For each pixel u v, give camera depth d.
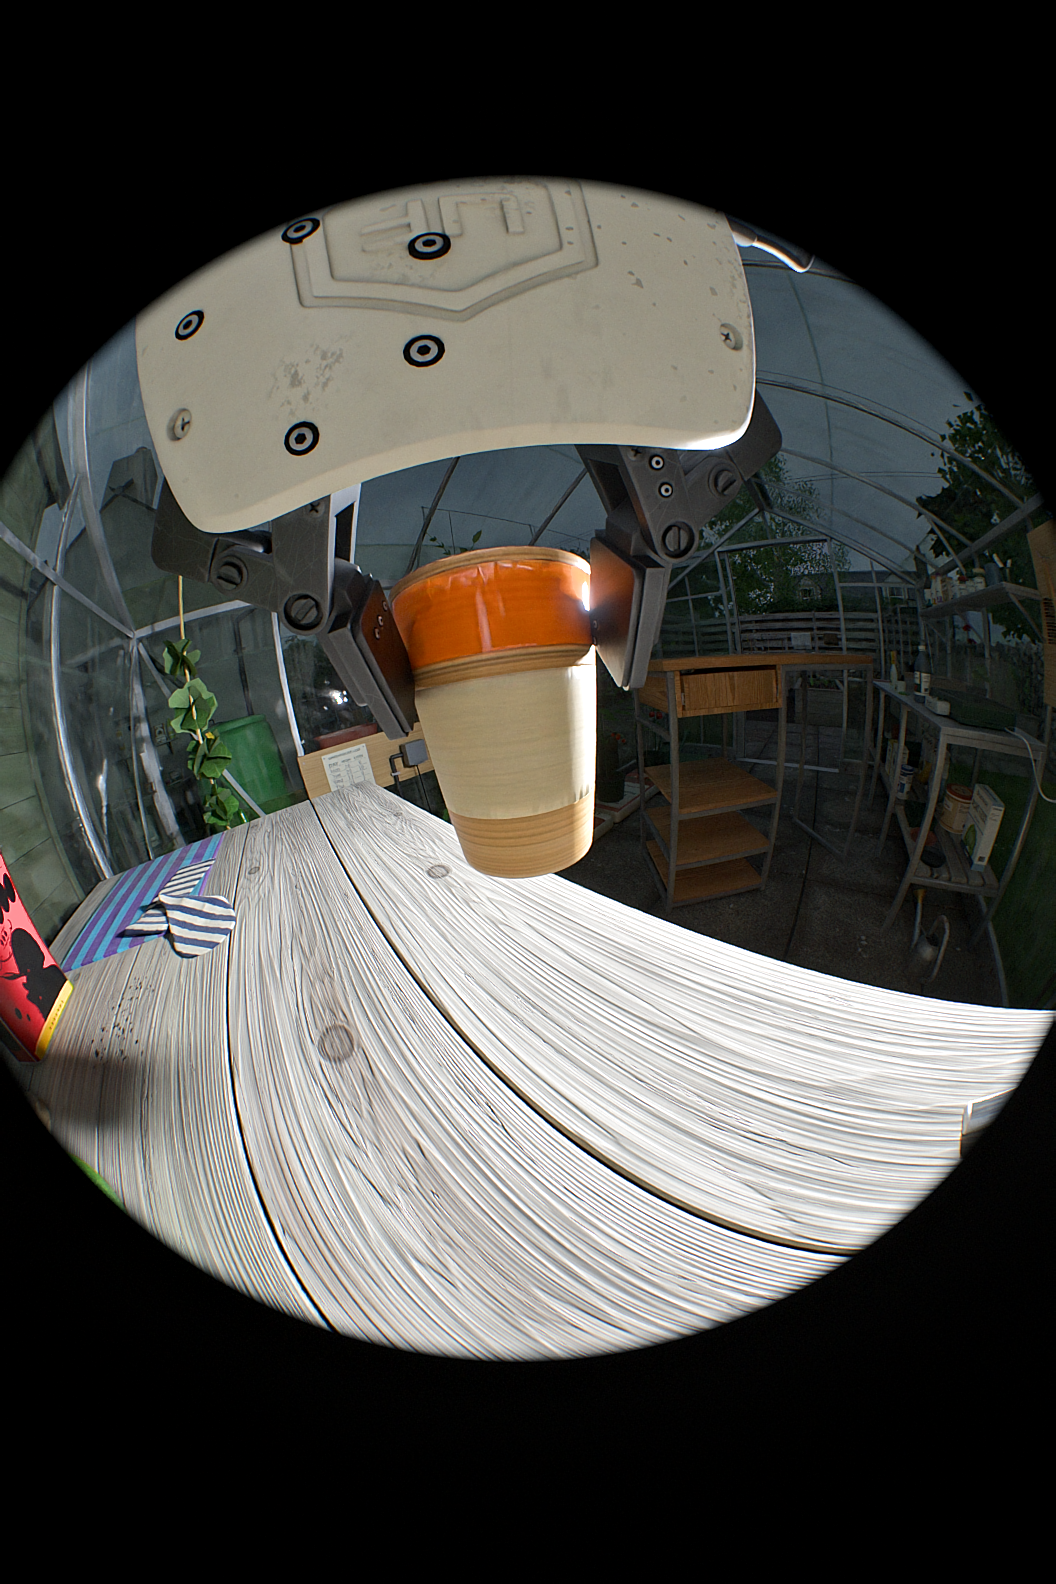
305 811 0.527
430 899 0.252
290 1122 0.070
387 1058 0.117
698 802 1.091
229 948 0.191
